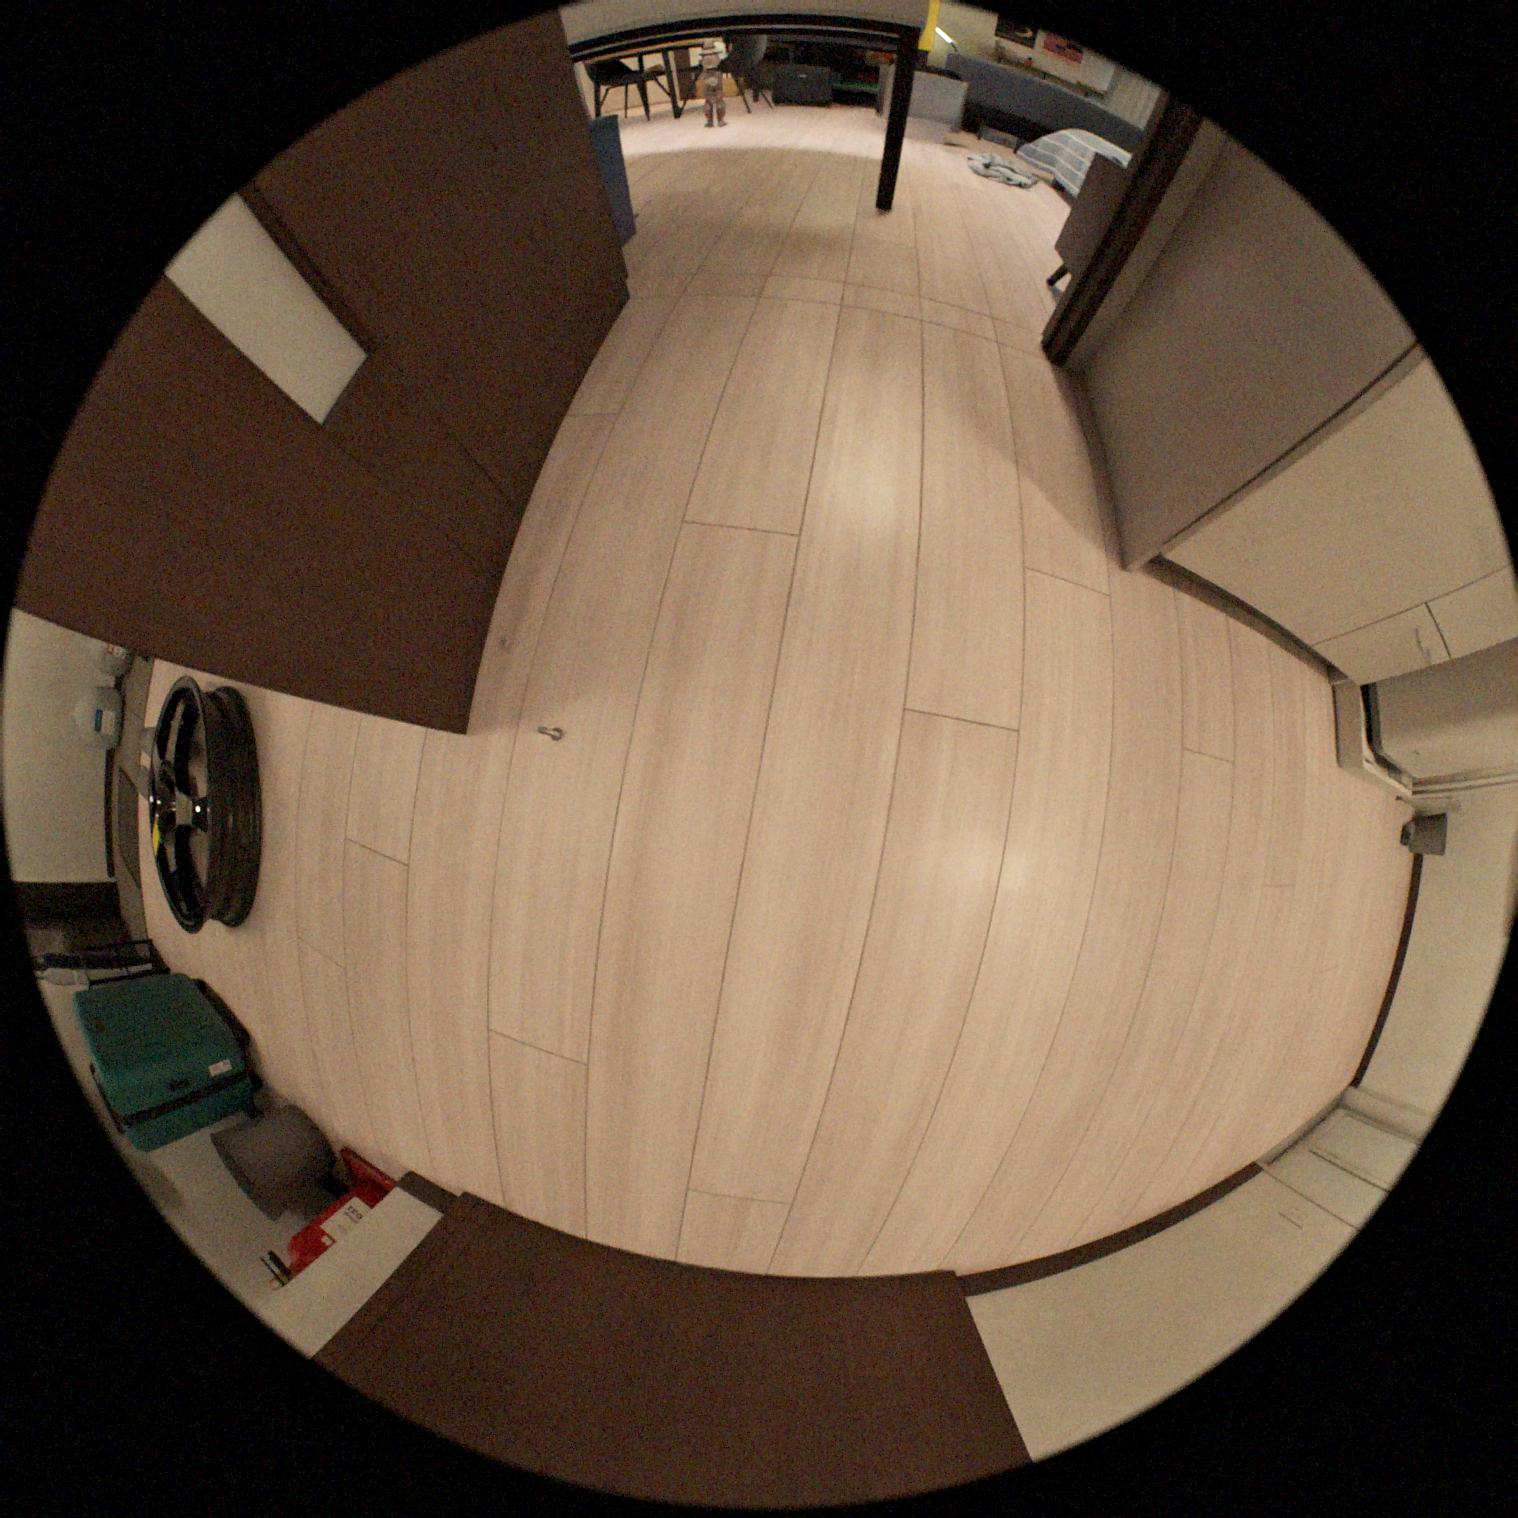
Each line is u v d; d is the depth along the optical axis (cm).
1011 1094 46.7
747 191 68.8
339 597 28.0
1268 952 46.8
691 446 56.6
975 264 63.3
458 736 52.8
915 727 52.1
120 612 6.8
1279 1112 40.2
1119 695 52.2
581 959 49.8
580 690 53.1
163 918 49.2
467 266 24.4
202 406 7.5
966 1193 44.6
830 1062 48.1
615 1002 49.2
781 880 50.6
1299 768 50.2
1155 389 39.0
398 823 51.7
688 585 54.3
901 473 55.7
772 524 55.0
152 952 44.6
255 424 13.2
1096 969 48.4
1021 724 52.0
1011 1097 46.6
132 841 55.3
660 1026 48.8
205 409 8.0
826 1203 45.2
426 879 50.9
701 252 63.6
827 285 61.2
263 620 20.3
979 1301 33.9
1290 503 23.9
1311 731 50.8
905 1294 36.9
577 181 28.7
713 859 50.9
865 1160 46.1
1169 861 49.6
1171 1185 41.1
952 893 50.1
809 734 52.2
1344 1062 38.4
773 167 72.3
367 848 51.5
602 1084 47.9
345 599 28.8
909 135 80.9
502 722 52.9
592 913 50.4
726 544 54.8
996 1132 46.0
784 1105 47.4
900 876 50.4
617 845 51.2
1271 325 13.1
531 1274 31.9
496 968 49.7
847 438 56.5
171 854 36.2
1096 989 48.0
